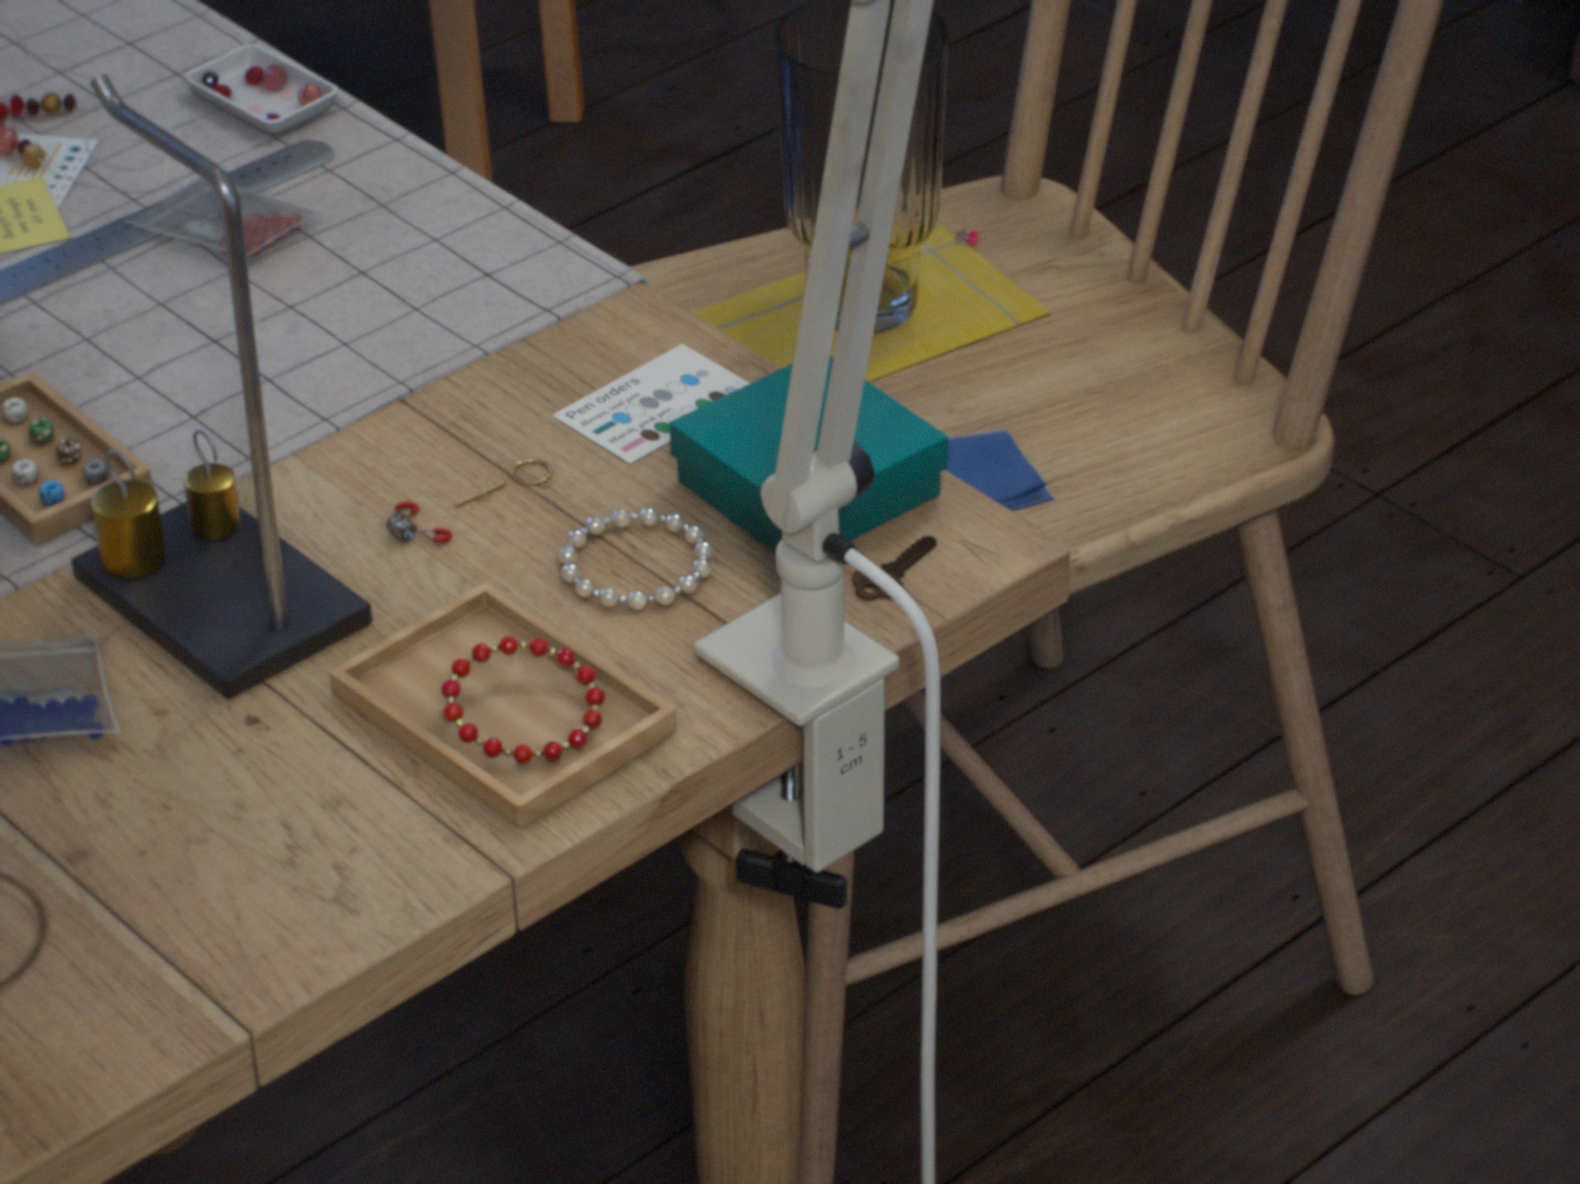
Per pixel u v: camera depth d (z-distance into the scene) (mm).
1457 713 2794
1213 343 2372
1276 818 2450
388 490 1762
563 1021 2548
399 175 1976
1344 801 2718
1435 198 3351
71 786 1598
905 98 1448
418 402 1817
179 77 2057
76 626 1683
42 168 1982
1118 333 2382
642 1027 2543
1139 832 2693
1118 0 2388
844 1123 2472
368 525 1740
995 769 2748
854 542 1728
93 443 1779
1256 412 2313
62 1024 1486
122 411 1810
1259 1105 2482
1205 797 2722
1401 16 2122
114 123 2018
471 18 2855
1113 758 2757
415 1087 2501
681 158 3413
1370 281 3248
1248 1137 2459
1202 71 3528
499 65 3546
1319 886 2509
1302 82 3511
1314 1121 2470
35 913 1537
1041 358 2361
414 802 1590
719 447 1729
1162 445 2287
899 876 2659
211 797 1592
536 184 3380
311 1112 2483
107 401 1817
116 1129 1452
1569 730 2778
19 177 1975
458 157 2917
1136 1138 2459
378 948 1519
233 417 1806
